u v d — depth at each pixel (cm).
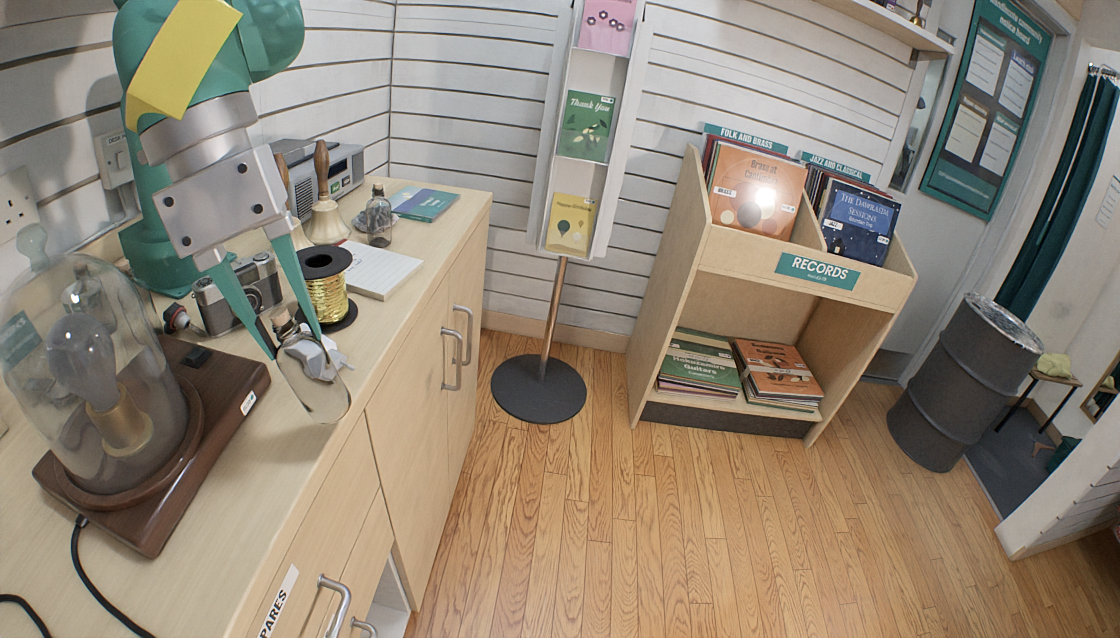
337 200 77.9
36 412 24.3
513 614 90.3
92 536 18.7
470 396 113.6
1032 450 149.0
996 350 112.2
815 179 124.9
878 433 160.3
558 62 97.9
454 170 156.3
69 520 18.6
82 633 12.8
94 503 18.3
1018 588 82.2
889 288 110.7
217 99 18.4
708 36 120.5
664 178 148.1
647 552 109.8
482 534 109.0
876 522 118.7
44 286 35.1
